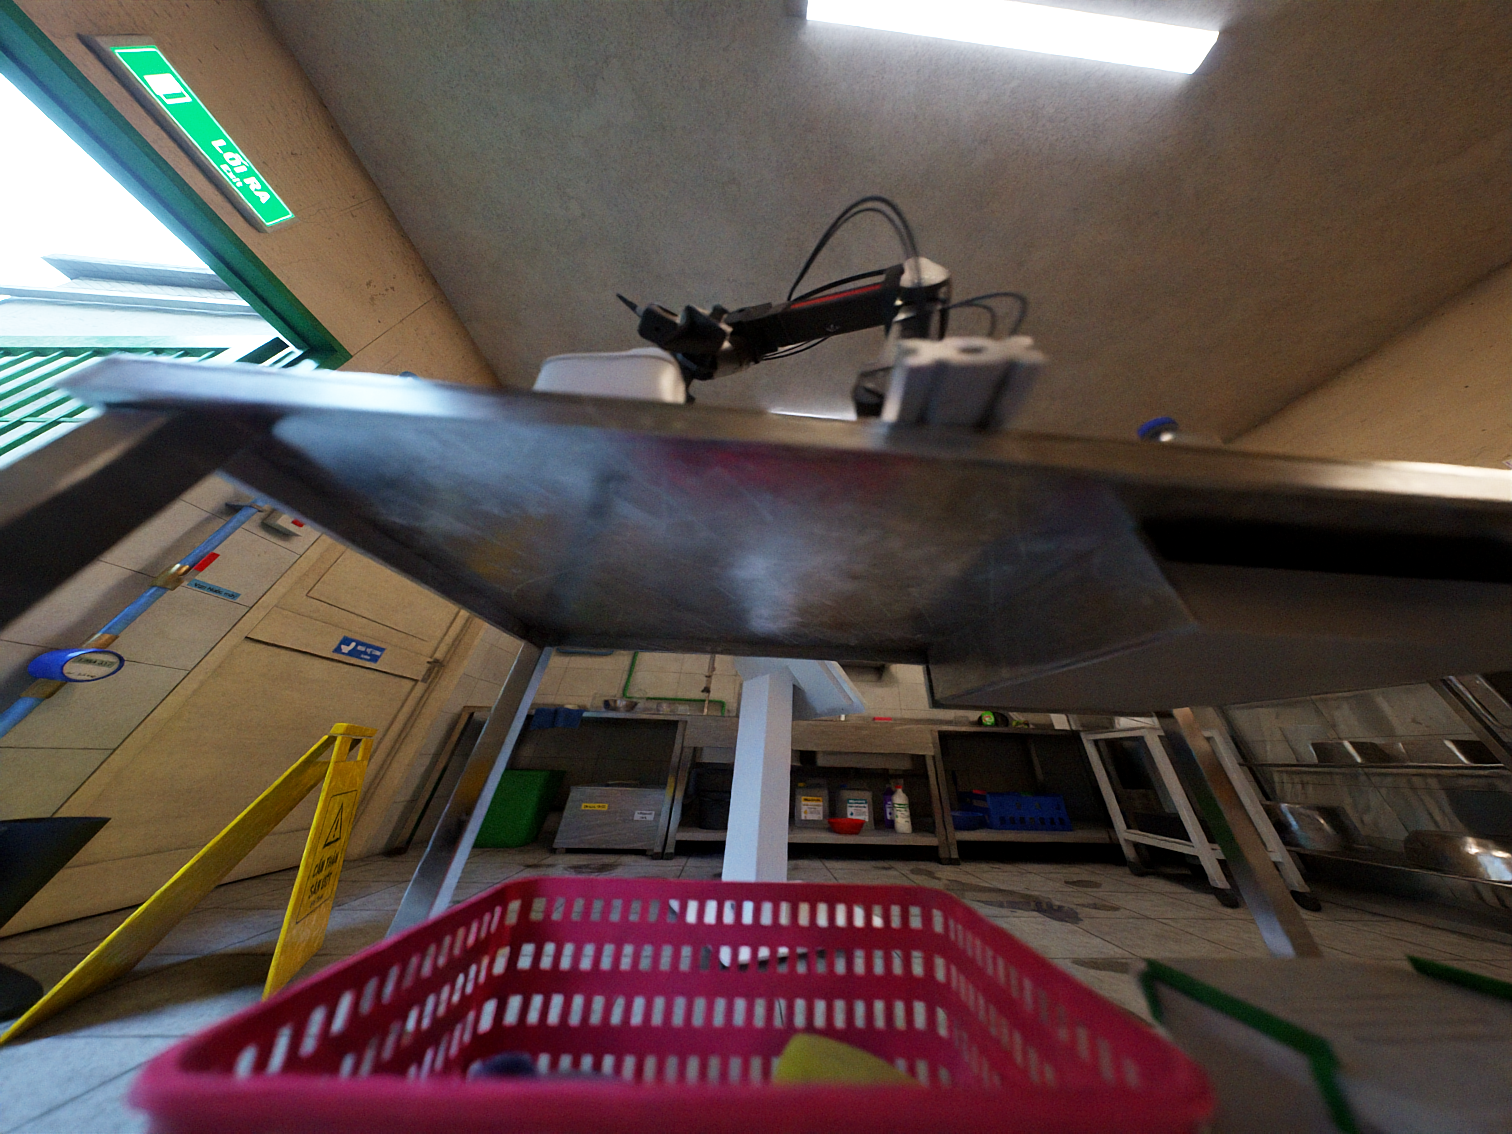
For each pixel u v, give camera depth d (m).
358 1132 0.172
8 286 1.696
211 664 1.145
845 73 1.195
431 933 0.344
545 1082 0.181
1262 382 2.088
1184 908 1.395
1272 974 0.396
